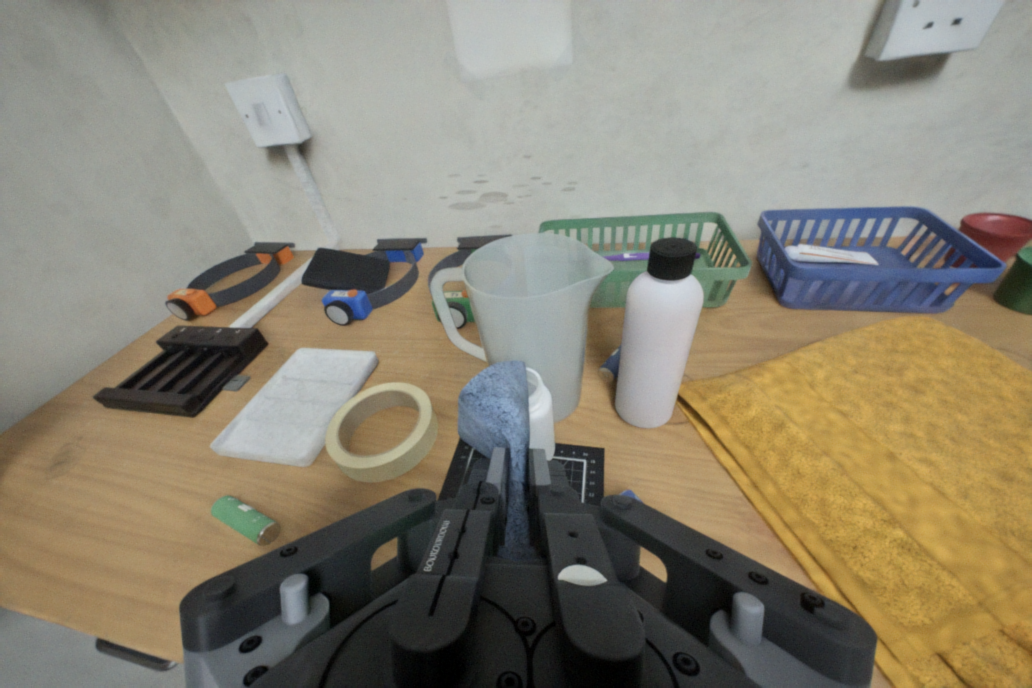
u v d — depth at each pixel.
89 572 0.299
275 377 0.432
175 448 0.387
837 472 0.251
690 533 0.093
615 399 0.348
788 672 0.064
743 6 0.408
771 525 0.257
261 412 0.403
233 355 0.477
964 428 0.263
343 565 0.085
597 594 0.062
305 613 0.074
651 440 0.324
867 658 0.061
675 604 0.087
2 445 0.424
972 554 0.207
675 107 0.480
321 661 0.058
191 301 0.568
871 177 0.488
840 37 0.409
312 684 0.055
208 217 0.681
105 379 0.495
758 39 0.422
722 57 0.439
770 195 0.526
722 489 0.285
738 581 0.076
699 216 0.511
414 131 0.564
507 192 0.598
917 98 0.429
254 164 0.655
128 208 0.566
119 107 0.550
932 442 0.258
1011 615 0.188
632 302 0.261
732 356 0.386
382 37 0.492
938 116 0.435
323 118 0.578
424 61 0.501
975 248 0.376
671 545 0.088
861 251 0.487
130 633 0.262
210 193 0.683
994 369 0.294
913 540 0.218
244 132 0.619
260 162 0.650
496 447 0.155
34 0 0.464
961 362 0.303
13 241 0.457
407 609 0.058
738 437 0.295
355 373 0.431
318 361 0.457
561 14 0.441
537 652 0.060
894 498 0.234
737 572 0.079
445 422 0.368
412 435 0.330
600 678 0.051
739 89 0.455
